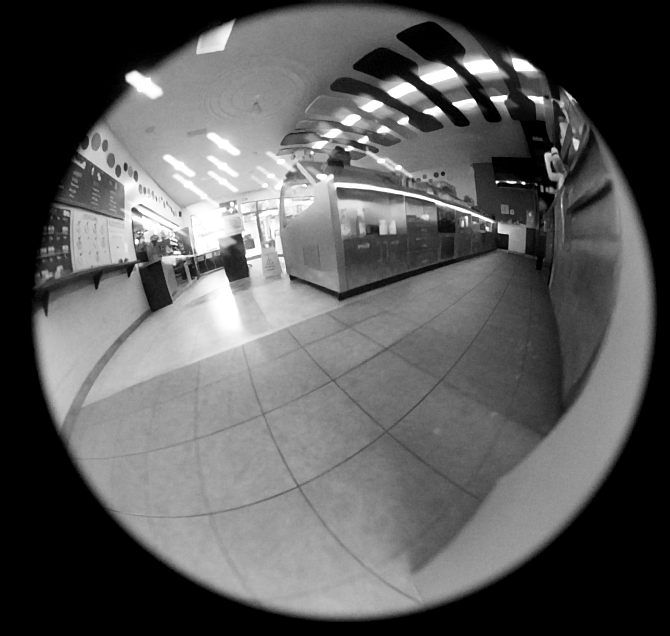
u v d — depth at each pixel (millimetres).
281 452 408
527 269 2083
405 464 347
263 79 836
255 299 1787
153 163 1395
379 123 2370
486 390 496
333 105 1667
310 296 1651
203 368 777
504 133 1518
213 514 169
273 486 303
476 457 298
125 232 1235
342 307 1340
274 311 1414
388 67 708
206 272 6081
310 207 1315
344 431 475
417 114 1863
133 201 1304
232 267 2988
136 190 1302
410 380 633
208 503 197
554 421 242
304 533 184
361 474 341
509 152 2195
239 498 246
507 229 3636
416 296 1393
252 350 923
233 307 1646
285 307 1468
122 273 1253
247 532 154
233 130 1906
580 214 198
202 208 5346
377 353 813
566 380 240
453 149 3216
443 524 160
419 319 1050
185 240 4316
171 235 3390
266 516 214
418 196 1561
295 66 724
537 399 359
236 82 694
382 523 204
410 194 1488
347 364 767
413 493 265
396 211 1592
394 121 2254
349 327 1064
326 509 252
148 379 633
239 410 549
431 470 312
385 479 318
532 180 2030
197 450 356
